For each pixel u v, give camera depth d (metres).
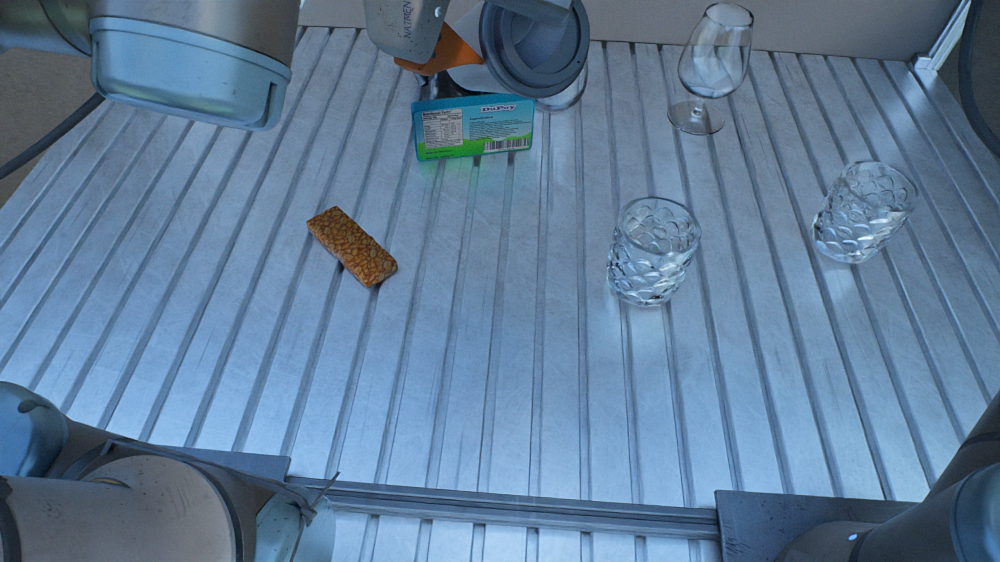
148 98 0.179
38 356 0.573
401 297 0.623
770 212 0.707
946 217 0.707
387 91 0.844
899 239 0.684
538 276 0.658
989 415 0.346
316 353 0.594
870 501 0.472
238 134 0.783
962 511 0.277
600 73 0.879
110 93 0.182
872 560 0.340
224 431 0.530
